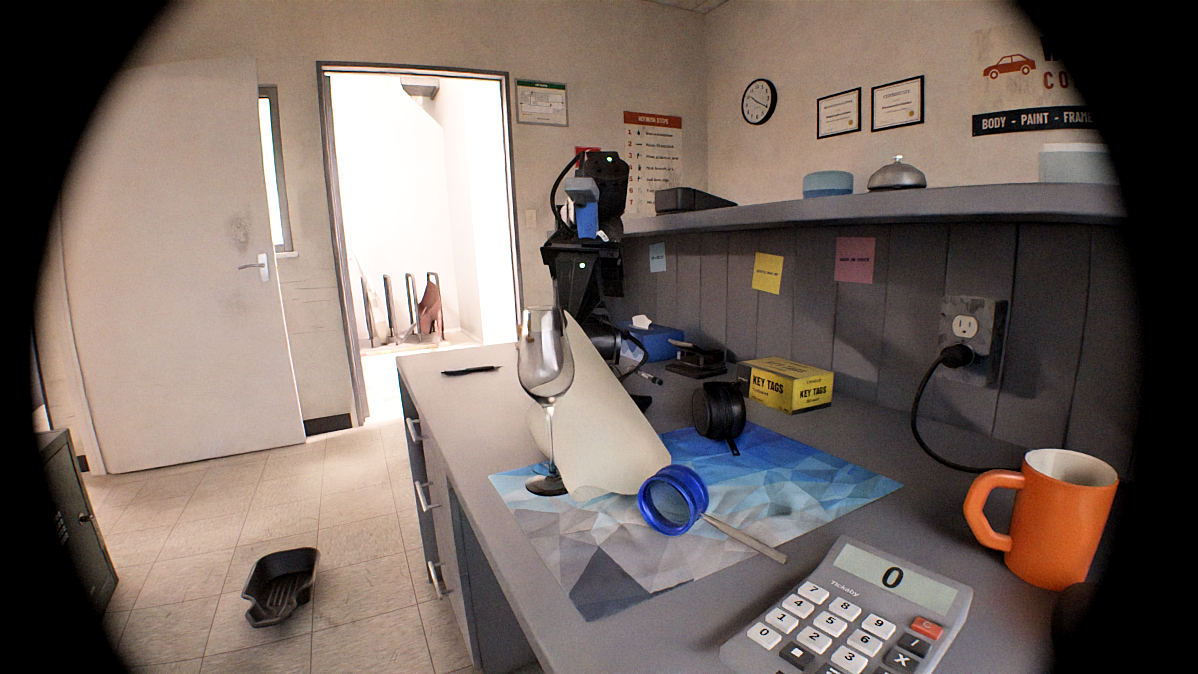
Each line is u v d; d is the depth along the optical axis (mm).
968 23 1913
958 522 448
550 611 371
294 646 1227
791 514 488
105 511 1883
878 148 2481
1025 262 571
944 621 307
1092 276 498
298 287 2660
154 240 2176
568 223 804
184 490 2124
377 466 2384
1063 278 531
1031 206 402
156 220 2163
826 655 297
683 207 959
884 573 356
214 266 2330
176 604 1351
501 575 422
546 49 3010
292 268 2627
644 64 3330
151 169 2104
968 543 413
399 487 2160
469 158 4942
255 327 2475
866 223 755
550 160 3171
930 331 707
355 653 1215
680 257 1243
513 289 3302
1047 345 560
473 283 5458
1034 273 563
